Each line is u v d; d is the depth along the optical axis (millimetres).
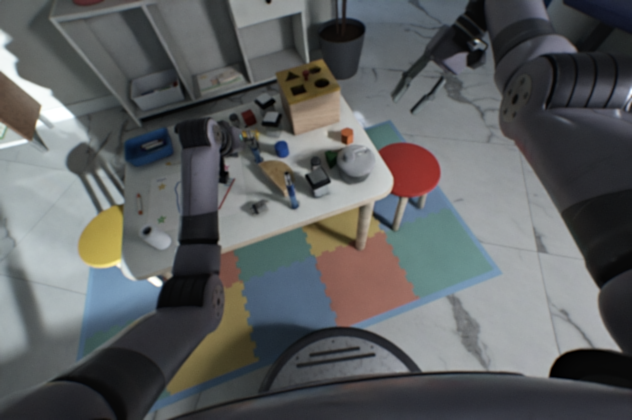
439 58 556
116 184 1561
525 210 1254
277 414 89
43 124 1899
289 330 1074
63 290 1253
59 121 1904
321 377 767
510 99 351
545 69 302
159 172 892
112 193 1529
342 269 1182
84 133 1819
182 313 368
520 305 1053
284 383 767
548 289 1074
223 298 481
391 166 1082
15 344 1152
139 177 888
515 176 1352
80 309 1200
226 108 1824
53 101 1817
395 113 1656
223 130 568
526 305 1051
